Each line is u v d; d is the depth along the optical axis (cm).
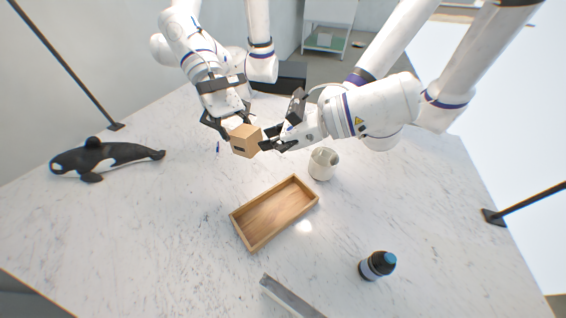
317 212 68.0
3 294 89.3
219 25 191.6
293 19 418.0
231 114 53.3
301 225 64.3
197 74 45.4
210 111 46.0
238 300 49.1
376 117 33.6
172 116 106.6
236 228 57.4
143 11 120.4
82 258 54.4
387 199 73.4
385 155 91.4
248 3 77.8
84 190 70.2
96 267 53.0
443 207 72.0
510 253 60.9
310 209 68.8
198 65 44.5
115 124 95.4
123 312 46.5
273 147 44.9
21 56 79.9
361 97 34.1
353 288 52.1
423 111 78.3
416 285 53.3
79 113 102.7
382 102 32.4
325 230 63.4
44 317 84.6
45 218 62.2
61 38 89.5
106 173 76.2
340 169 83.5
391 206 71.2
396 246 60.7
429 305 50.2
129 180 74.3
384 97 32.2
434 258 58.7
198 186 73.7
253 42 91.2
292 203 69.0
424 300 51.0
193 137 94.5
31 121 87.1
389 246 60.6
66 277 51.1
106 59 108.1
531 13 45.5
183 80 165.0
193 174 77.8
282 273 53.9
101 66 106.7
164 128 98.5
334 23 406.0
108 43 107.1
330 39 442.9
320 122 39.7
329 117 36.8
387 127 35.8
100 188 71.1
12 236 57.9
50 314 89.6
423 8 42.4
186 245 58.1
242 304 48.5
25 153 87.9
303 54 478.2
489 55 54.3
